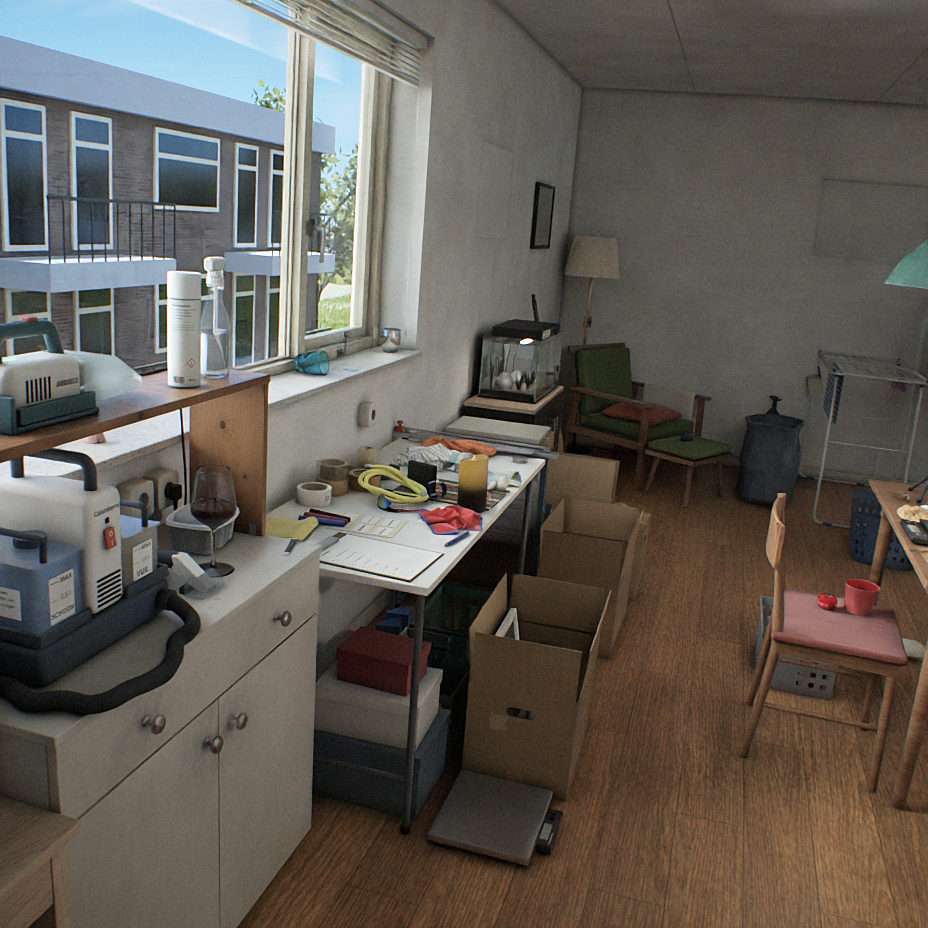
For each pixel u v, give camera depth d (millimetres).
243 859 1965
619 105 6448
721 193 6388
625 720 3113
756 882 2352
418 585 2203
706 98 6274
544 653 2547
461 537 2546
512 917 2173
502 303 5138
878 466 6498
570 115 6229
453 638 3085
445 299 4110
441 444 3346
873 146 6043
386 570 2269
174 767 1632
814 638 2777
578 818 2568
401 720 2474
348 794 2552
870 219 6151
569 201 6637
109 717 1419
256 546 2095
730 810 2652
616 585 3480
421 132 3598
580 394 6217
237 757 1870
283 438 2756
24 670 1398
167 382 1887
